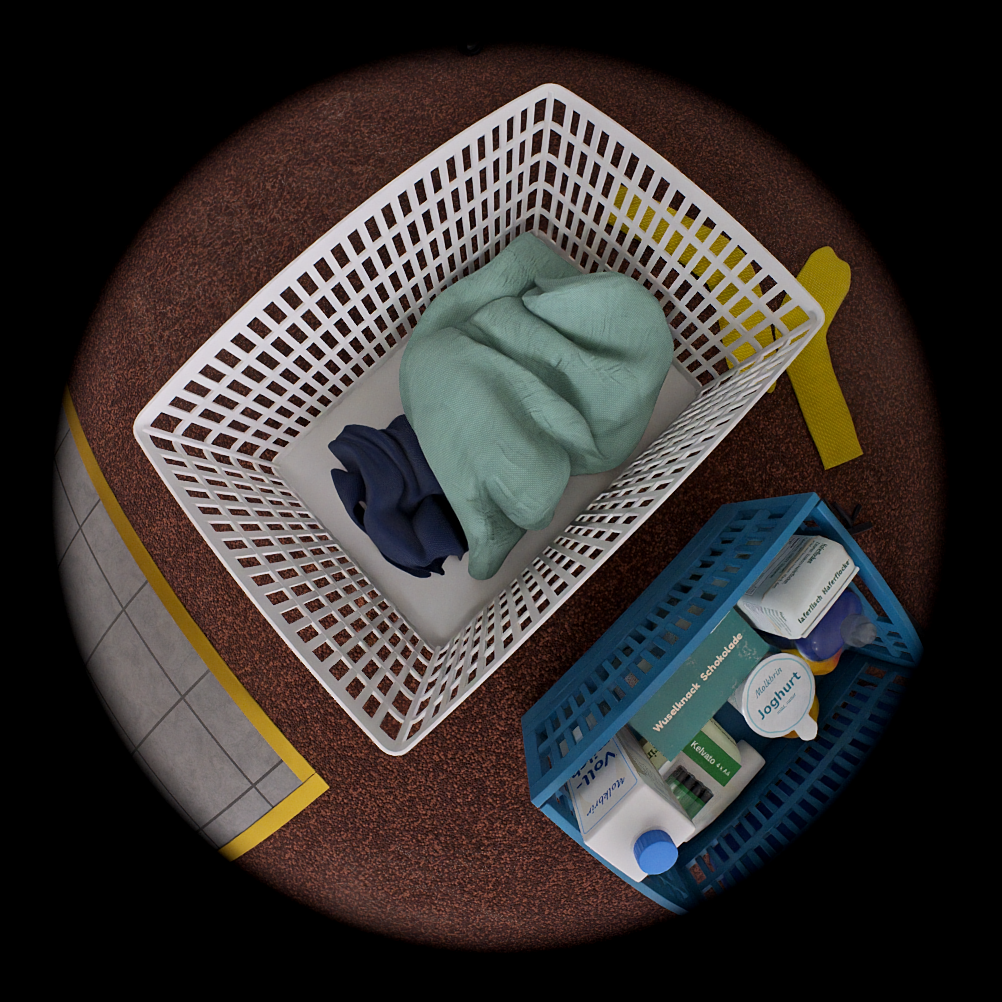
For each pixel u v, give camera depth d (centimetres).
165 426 54.1
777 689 39.2
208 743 50.0
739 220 57.7
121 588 51.8
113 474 53.4
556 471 40.9
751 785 46.0
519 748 50.4
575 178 42.9
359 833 49.1
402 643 44.8
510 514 41.8
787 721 38.9
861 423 54.8
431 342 41.7
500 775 50.1
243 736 50.2
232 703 50.6
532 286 45.5
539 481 39.9
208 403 36.2
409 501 47.6
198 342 55.3
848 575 33.5
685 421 46.8
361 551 52.2
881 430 54.7
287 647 51.4
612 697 37.7
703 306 43.1
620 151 58.7
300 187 57.8
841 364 55.6
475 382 39.3
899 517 53.5
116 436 53.9
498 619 40.2
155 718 50.1
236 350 34.3
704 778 42.2
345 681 31.2
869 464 54.2
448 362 39.6
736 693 41.2
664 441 47.3
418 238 56.8
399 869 48.6
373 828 49.2
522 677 51.3
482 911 48.0
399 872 48.6
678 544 53.0
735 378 43.3
